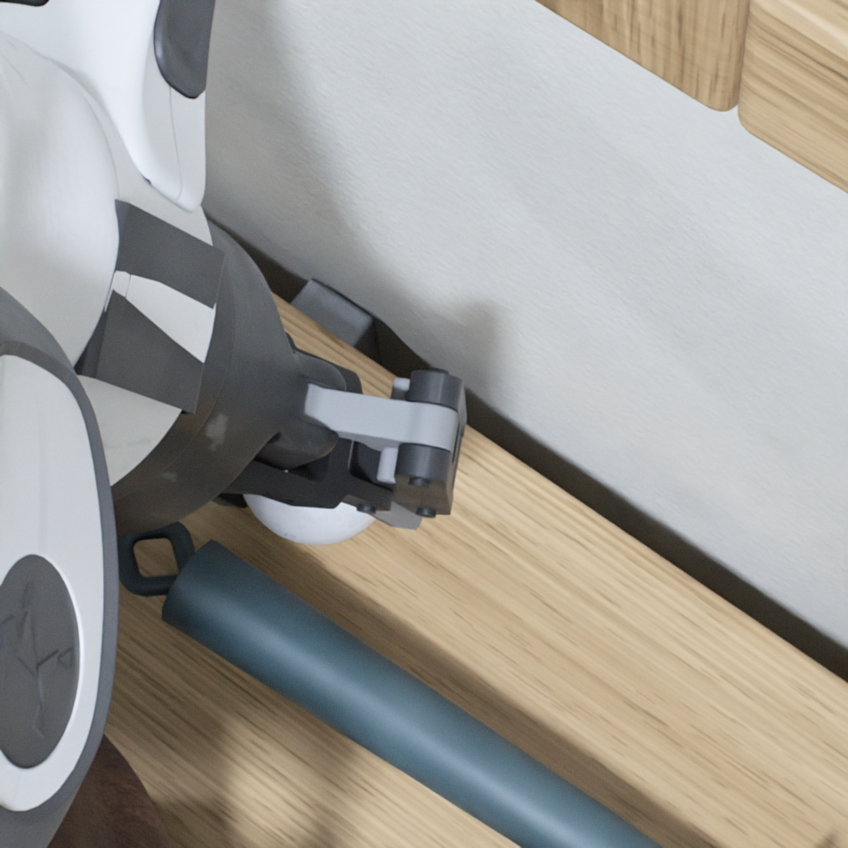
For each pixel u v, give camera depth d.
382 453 0.577
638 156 0.529
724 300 0.561
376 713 0.627
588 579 0.676
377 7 0.555
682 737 0.658
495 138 0.571
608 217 0.566
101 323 0.454
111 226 0.452
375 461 0.620
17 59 0.452
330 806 0.658
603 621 0.671
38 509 0.389
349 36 0.578
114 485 0.514
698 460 0.657
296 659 0.632
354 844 0.654
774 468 0.626
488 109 0.560
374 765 0.661
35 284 0.435
